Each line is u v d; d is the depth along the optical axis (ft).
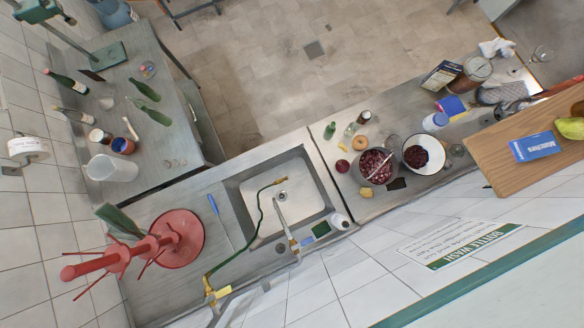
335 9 8.037
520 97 4.219
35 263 2.744
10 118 3.201
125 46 4.669
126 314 3.573
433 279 1.480
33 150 2.909
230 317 2.452
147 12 8.147
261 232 4.875
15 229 2.703
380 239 2.665
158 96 4.439
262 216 4.861
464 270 1.425
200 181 4.036
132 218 3.932
